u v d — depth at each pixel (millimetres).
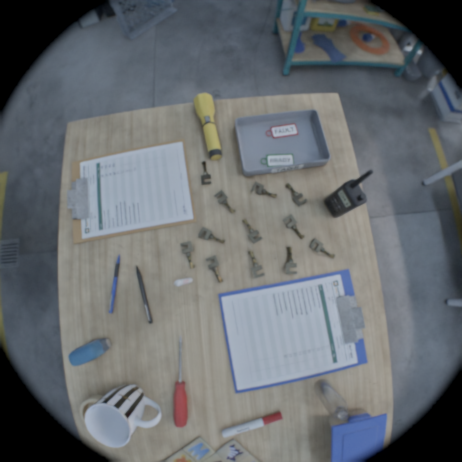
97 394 480
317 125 585
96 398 461
